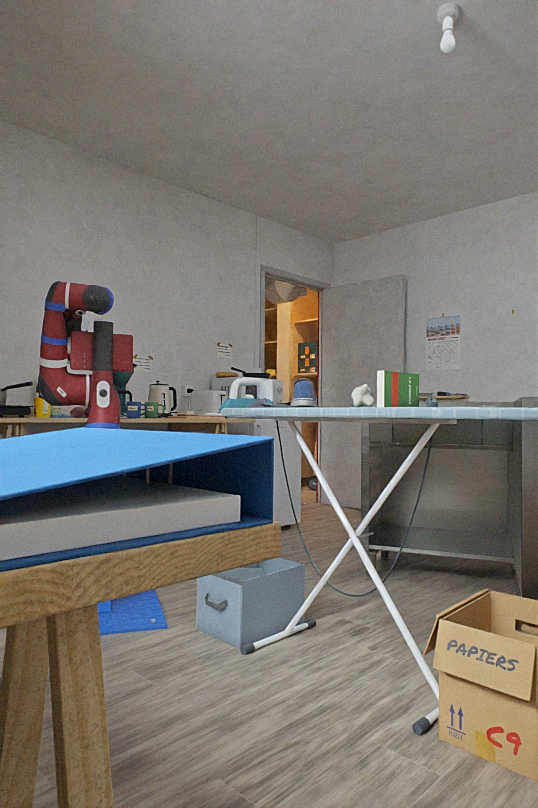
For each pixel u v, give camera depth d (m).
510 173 3.773
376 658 1.879
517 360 4.118
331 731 1.440
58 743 0.460
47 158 3.348
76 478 0.310
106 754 0.476
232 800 1.177
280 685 1.683
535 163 3.621
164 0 2.235
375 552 2.732
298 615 1.999
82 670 0.477
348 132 3.254
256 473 0.427
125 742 1.381
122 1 2.243
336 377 5.101
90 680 0.480
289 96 2.895
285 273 4.840
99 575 0.315
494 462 3.063
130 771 1.269
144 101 2.957
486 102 2.929
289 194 4.173
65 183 3.428
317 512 4.734
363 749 1.363
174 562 0.352
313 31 2.405
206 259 4.224
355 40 2.459
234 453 0.446
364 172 3.783
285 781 1.240
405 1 2.225
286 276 4.854
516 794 1.206
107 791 0.470
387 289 4.764
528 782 1.246
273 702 1.582
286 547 3.456
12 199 3.198
